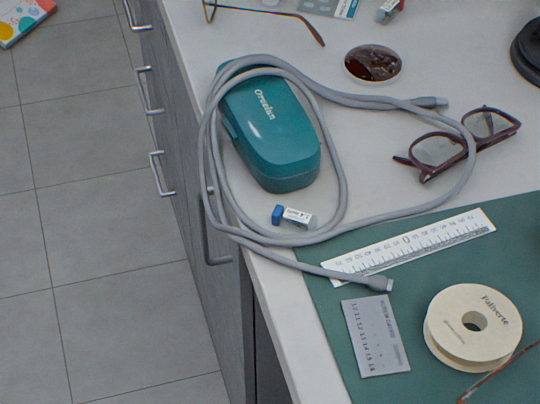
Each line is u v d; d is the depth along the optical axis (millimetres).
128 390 1656
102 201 1932
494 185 750
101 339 1722
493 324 638
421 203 737
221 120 793
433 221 720
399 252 698
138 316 1755
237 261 944
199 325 1744
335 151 762
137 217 1906
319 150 717
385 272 689
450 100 812
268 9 888
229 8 831
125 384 1663
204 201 774
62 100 2121
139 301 1776
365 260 693
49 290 1789
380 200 739
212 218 756
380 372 633
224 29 868
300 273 692
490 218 723
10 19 2237
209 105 746
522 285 683
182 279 1810
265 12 827
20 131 2057
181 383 1666
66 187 1955
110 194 1945
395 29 872
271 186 725
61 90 2141
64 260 1835
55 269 1821
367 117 797
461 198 741
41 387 1657
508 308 647
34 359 1693
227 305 1175
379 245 702
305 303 676
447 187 748
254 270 698
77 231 1881
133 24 1279
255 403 1275
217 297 1298
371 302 669
